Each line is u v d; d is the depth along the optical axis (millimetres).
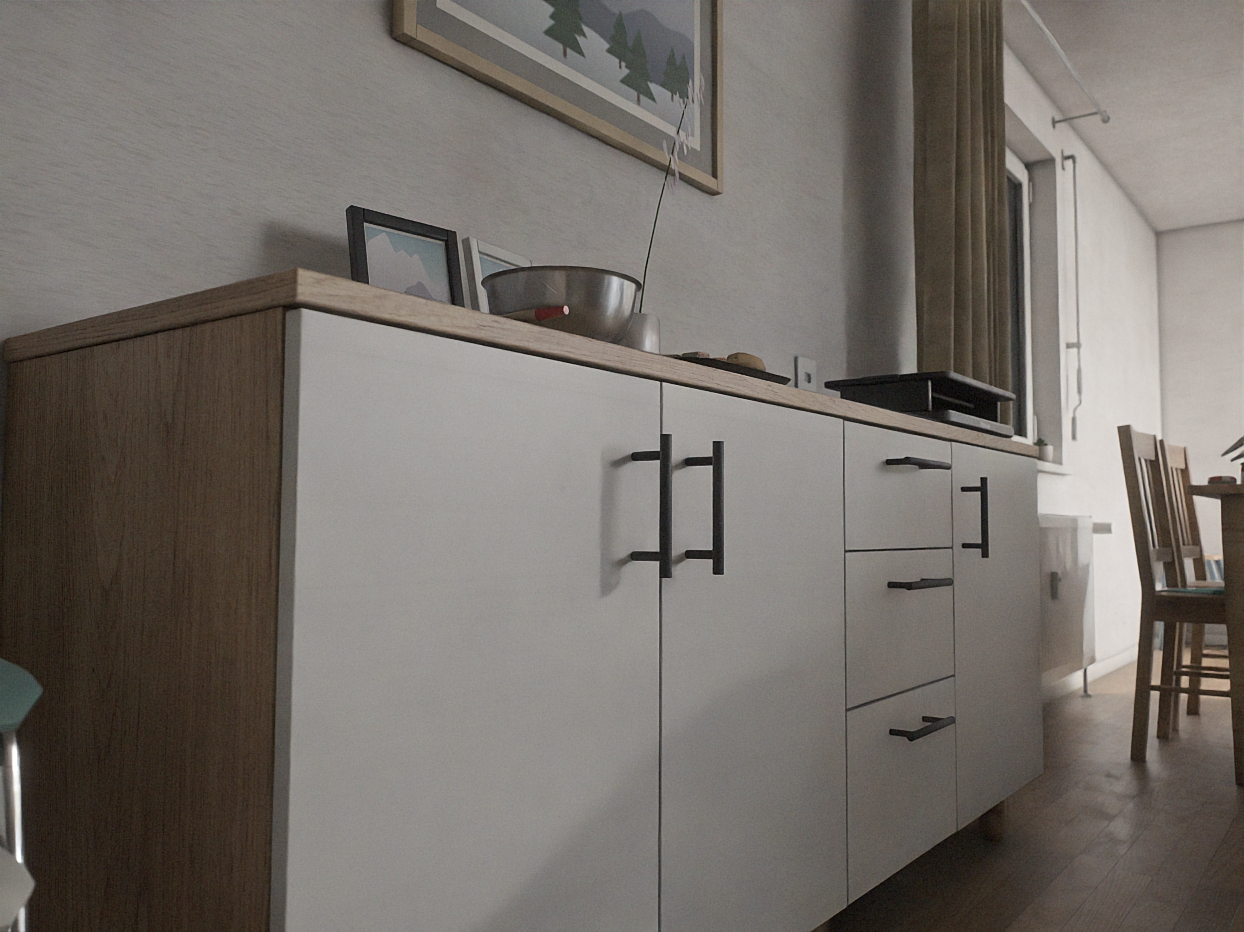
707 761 1082
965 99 2477
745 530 1162
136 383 817
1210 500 5664
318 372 705
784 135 2243
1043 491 3812
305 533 692
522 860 851
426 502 780
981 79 2537
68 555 870
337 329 719
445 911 781
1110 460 4742
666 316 1850
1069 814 2260
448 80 1435
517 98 1544
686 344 1900
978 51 2539
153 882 763
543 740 877
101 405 850
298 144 1232
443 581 791
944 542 1675
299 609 686
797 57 2306
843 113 2495
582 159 1670
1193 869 1896
